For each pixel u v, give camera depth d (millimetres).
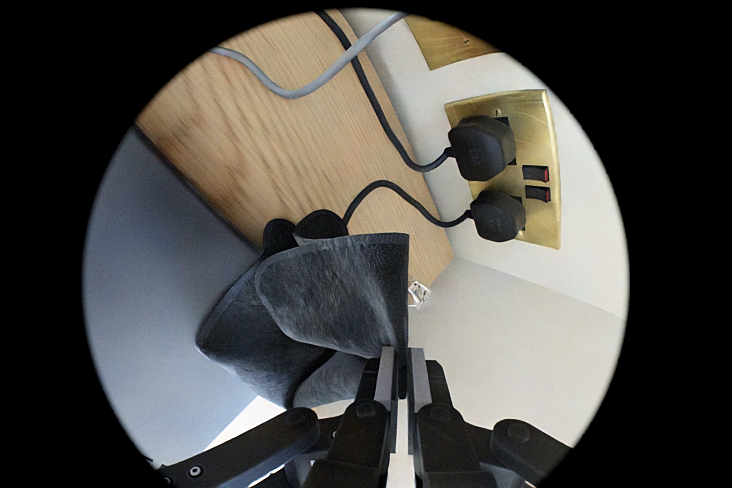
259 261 143
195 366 146
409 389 74
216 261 132
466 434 53
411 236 267
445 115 195
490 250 292
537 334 235
